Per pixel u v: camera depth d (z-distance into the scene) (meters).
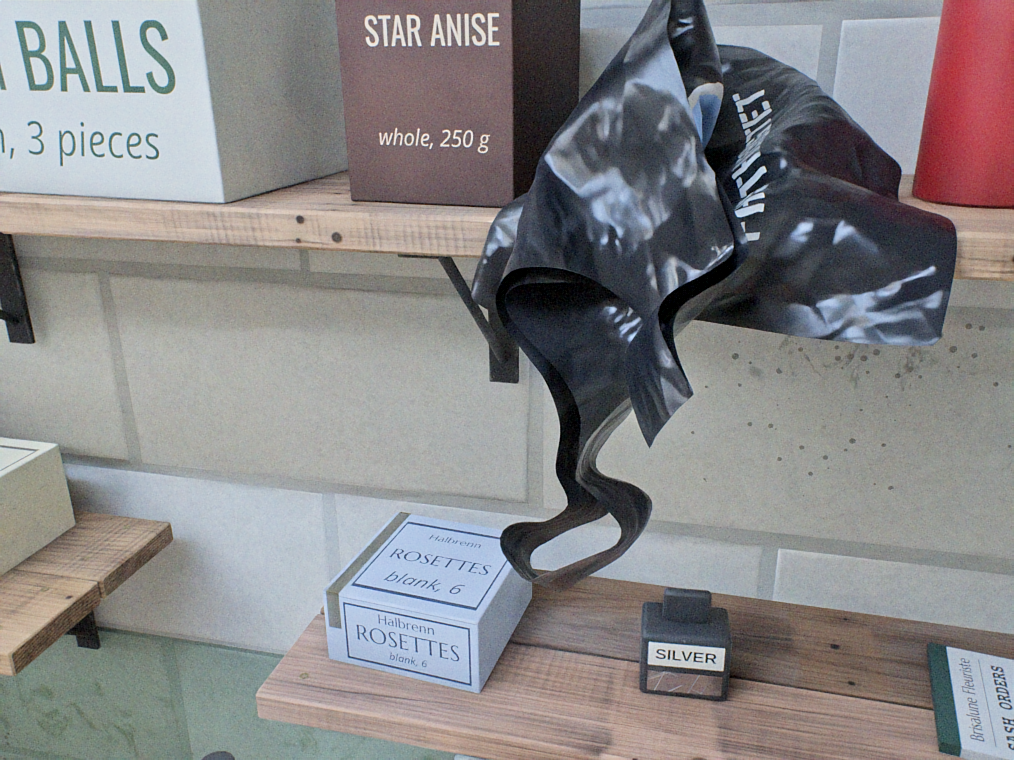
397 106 0.479
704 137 0.490
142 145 0.502
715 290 0.382
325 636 0.678
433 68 0.466
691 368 0.691
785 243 0.420
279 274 0.754
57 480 0.815
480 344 0.728
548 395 0.730
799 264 0.421
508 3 0.442
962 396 0.649
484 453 0.764
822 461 0.692
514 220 0.445
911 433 0.667
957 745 0.559
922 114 0.590
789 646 0.662
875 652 0.656
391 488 0.802
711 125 0.481
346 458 0.801
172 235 0.506
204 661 0.937
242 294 0.767
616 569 0.772
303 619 0.883
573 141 0.428
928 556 0.699
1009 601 0.694
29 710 1.033
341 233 0.480
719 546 0.739
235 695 0.944
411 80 0.472
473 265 0.705
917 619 0.718
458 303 0.720
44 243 0.799
